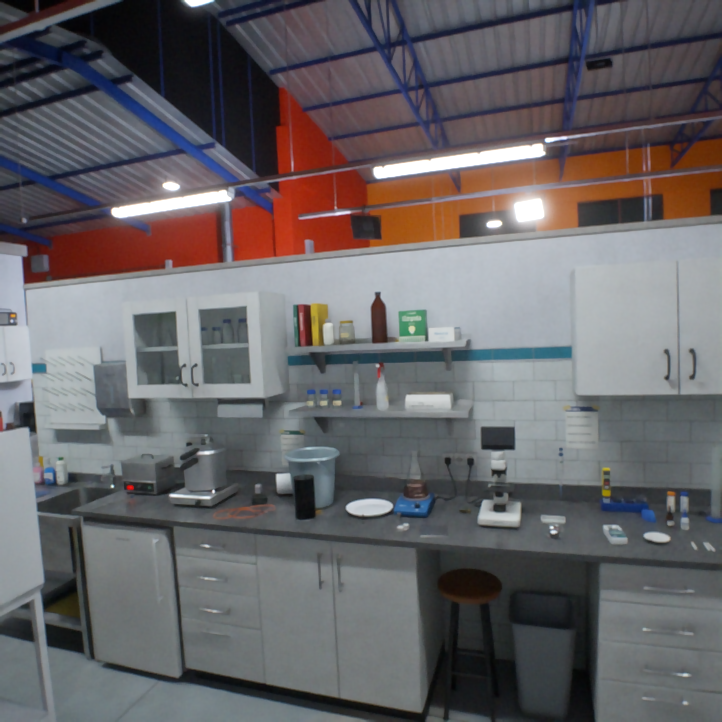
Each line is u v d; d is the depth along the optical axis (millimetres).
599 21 8107
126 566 2669
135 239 11266
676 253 2342
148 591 2635
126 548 2659
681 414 2382
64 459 3600
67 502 3314
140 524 2699
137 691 2587
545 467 2592
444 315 2697
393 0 7439
